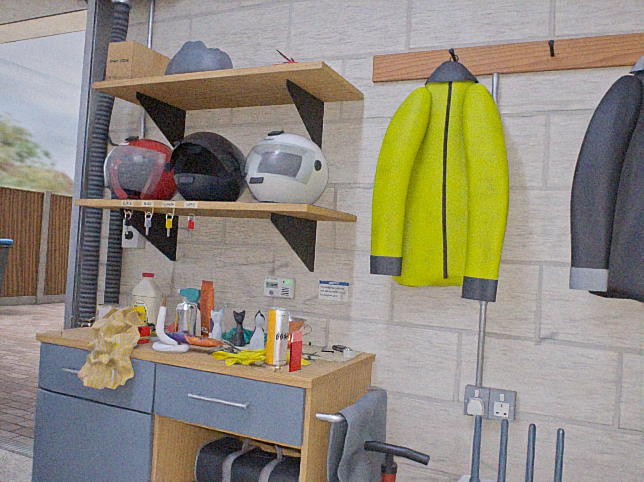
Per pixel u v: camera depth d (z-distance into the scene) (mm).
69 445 1764
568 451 1631
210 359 1600
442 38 1840
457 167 1697
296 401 1448
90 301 2182
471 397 1710
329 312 1960
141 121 2313
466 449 1750
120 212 1958
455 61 1780
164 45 2317
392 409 1852
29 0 2490
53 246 9475
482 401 1695
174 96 2042
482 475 1726
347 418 1440
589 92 1652
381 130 1913
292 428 1449
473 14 1802
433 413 1797
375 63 1911
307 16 2049
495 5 1775
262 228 2085
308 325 1879
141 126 2312
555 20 1699
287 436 1454
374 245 1753
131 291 2327
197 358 1602
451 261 1694
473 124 1639
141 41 2370
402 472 1829
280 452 1715
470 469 1684
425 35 1864
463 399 1760
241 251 2119
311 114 1913
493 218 1587
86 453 1733
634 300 1580
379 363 1877
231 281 2131
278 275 2048
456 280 1700
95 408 1726
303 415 1447
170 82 1867
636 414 1563
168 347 1651
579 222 1511
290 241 1820
